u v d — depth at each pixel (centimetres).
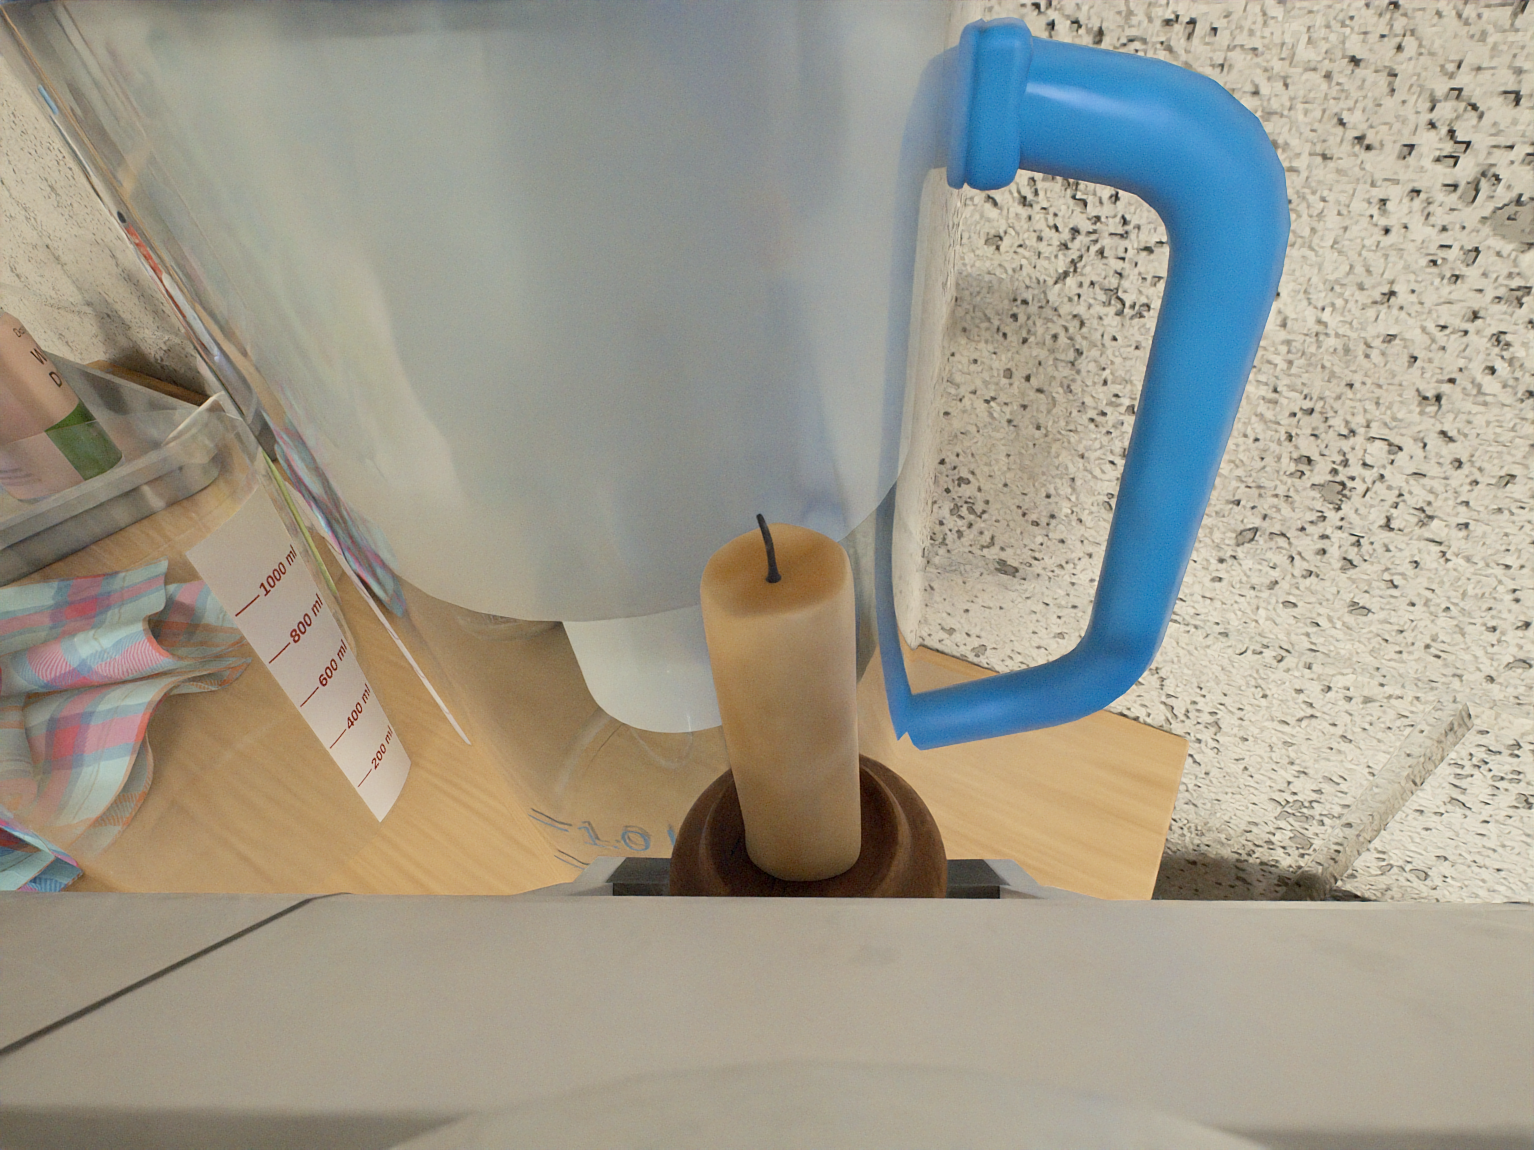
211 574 19.0
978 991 5.2
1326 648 22.9
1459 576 19.7
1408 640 21.4
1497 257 15.7
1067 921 6.5
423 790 28.7
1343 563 21.1
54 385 45.8
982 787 26.7
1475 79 14.3
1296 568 21.9
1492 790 22.7
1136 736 27.8
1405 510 19.4
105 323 66.1
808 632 6.6
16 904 7.0
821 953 5.8
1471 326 16.5
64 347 77.5
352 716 24.9
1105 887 23.5
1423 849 25.3
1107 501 23.9
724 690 7.5
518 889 25.2
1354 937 6.2
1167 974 5.5
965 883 10.6
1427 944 6.0
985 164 11.0
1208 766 28.2
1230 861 30.7
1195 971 5.5
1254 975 5.5
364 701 25.6
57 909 6.8
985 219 20.7
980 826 25.5
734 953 5.8
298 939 6.1
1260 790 27.6
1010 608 28.8
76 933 6.3
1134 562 15.3
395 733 27.9
